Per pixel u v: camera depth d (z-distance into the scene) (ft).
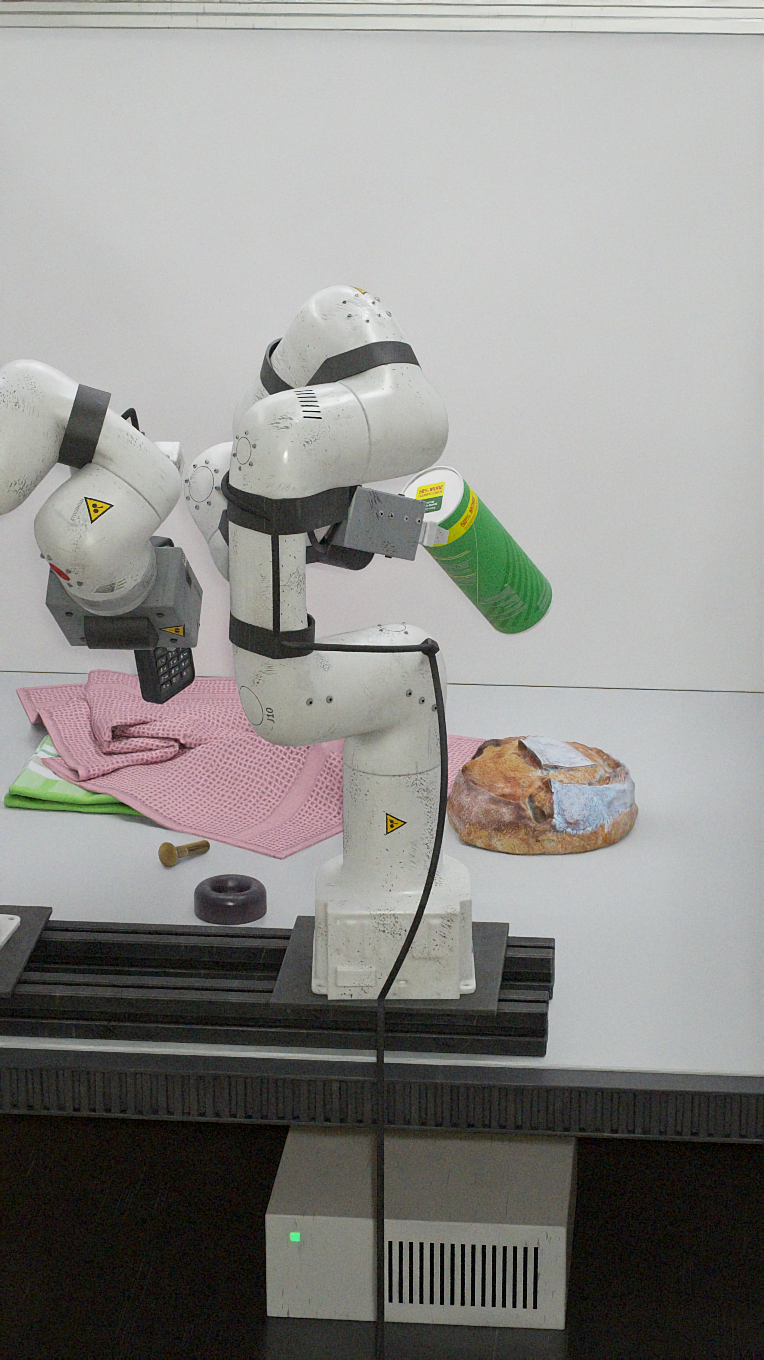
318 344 8.221
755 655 11.228
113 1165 11.421
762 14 7.552
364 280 10.948
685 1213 11.070
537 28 7.589
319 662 8.166
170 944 8.847
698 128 10.683
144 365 11.113
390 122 10.773
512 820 9.802
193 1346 10.231
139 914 9.380
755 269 10.810
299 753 10.119
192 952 8.848
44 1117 11.784
